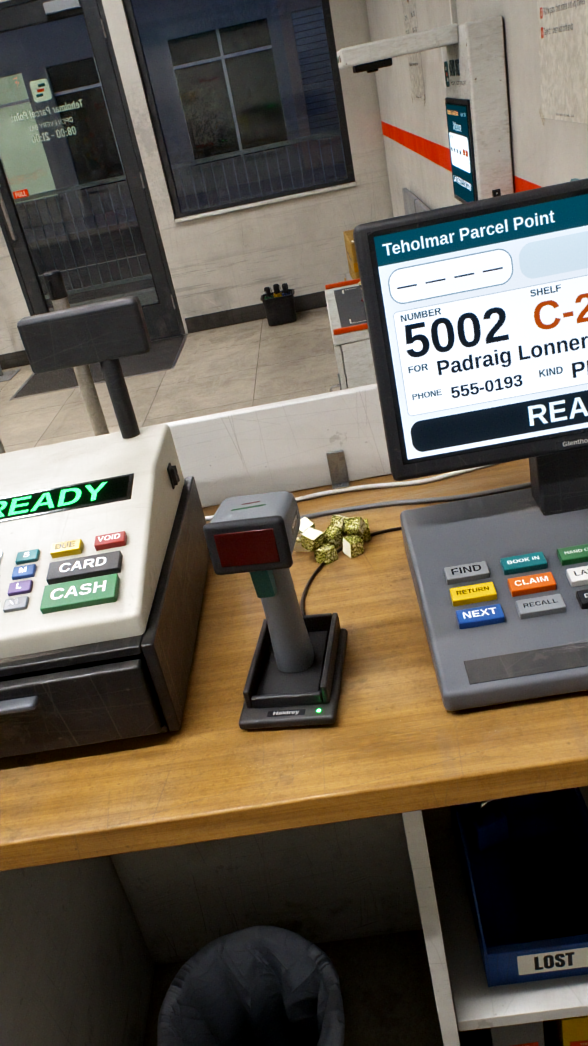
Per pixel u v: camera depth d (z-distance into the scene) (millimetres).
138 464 919
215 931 1627
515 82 2114
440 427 857
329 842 1519
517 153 2214
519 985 962
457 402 850
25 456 1005
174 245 5953
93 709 767
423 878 816
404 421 857
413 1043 1443
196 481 1220
